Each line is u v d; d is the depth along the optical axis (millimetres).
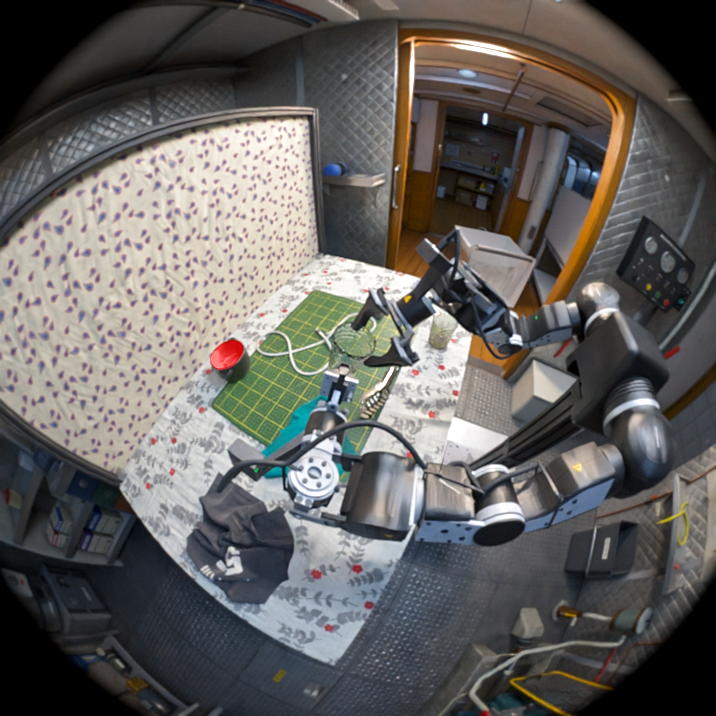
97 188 201
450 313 397
